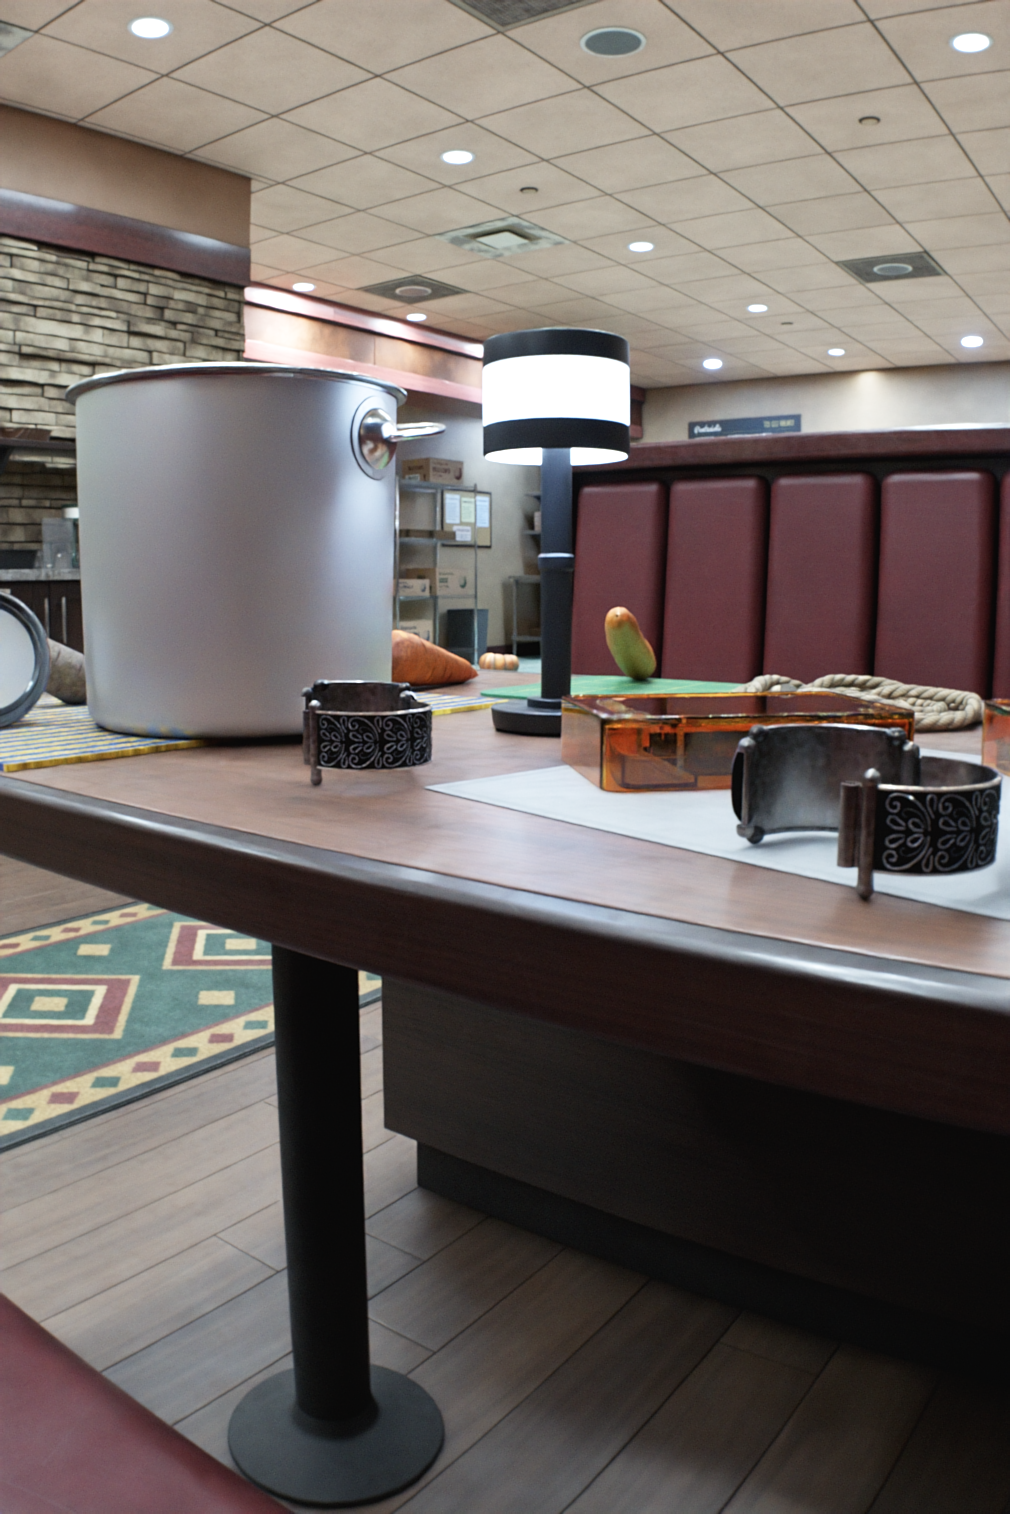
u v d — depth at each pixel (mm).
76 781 558
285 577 667
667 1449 958
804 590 1476
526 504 12311
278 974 919
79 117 4372
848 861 344
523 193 5551
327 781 561
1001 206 5299
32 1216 1375
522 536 12285
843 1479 888
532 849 417
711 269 6908
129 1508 403
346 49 3874
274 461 656
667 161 5028
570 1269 1288
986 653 1330
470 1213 1424
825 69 3903
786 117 4412
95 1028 2025
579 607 1702
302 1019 910
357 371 8141
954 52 3617
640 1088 1210
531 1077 1306
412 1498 901
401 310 8154
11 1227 1343
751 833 405
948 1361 1027
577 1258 1311
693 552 1581
